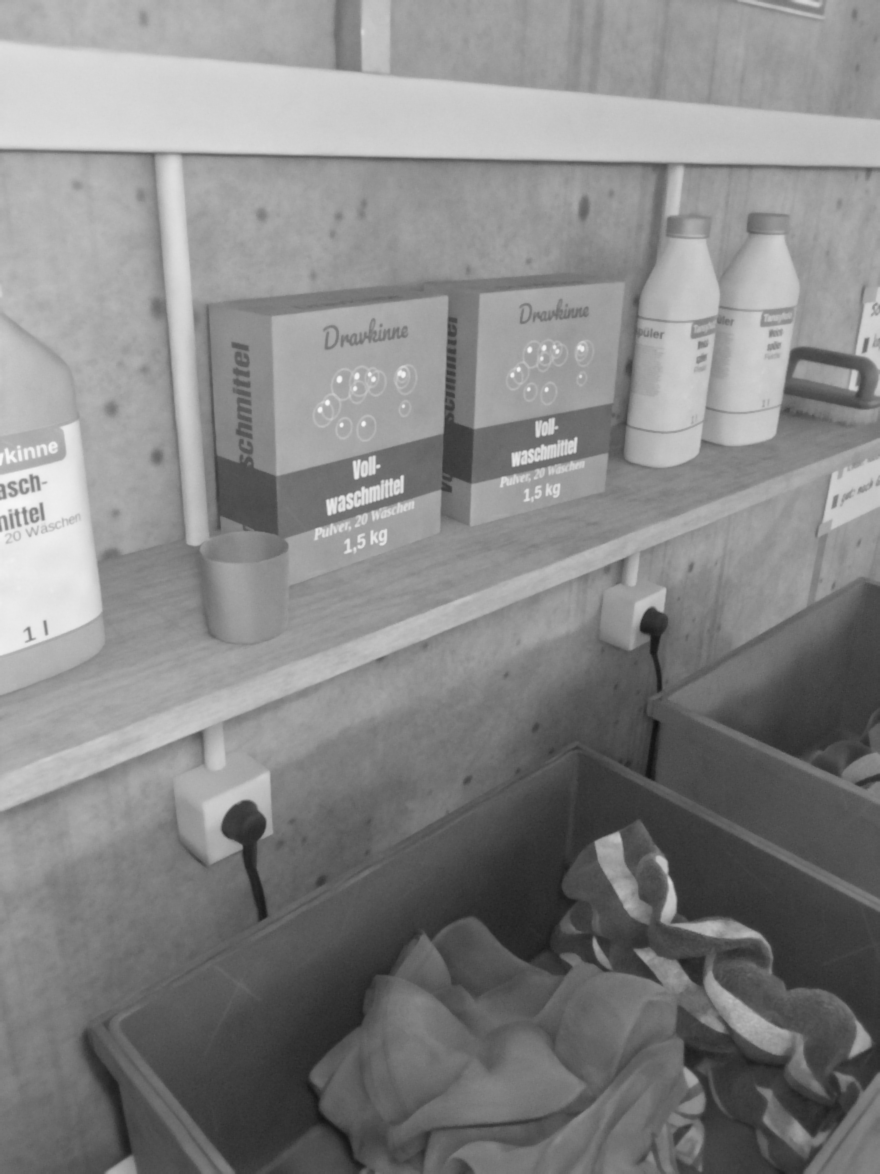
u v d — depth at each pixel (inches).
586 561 32.99
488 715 48.27
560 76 38.49
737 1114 32.24
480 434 33.41
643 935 32.55
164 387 30.77
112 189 27.78
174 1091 28.29
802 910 32.71
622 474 40.73
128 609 27.76
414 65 33.58
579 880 33.42
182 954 38.81
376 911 32.46
